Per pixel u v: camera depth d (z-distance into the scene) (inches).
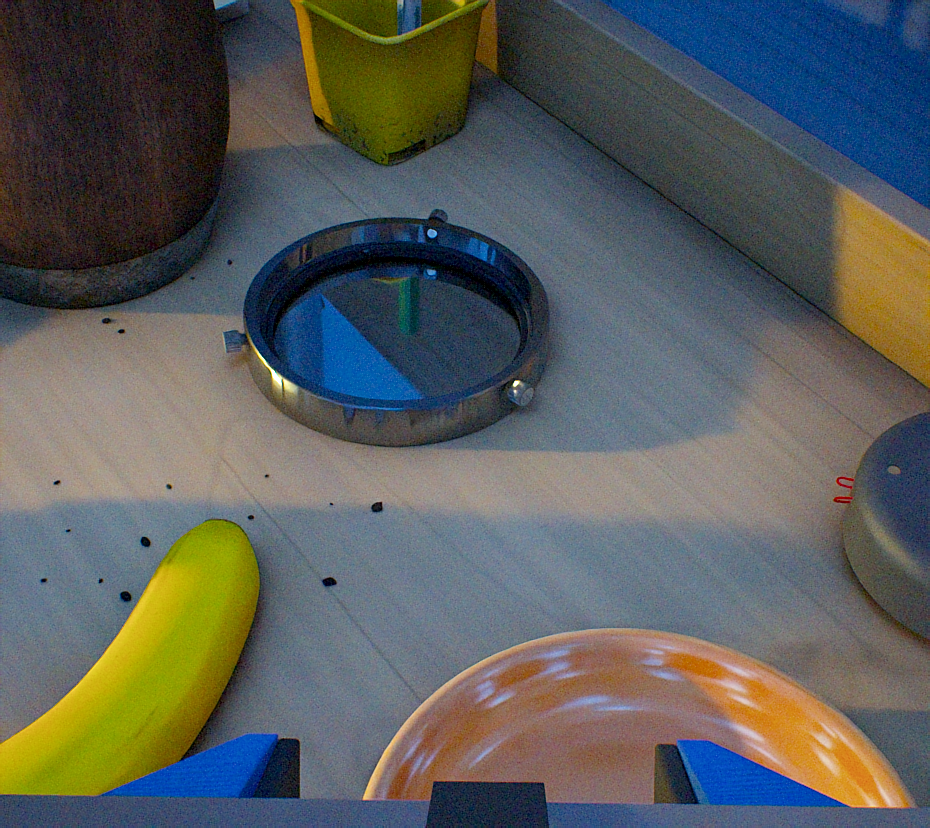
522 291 24.27
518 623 19.78
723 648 18.14
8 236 22.84
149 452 21.90
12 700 18.64
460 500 21.39
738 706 18.13
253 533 20.80
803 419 22.86
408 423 21.82
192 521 20.93
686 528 21.13
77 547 20.51
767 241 25.17
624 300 24.84
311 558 20.50
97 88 21.50
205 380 23.08
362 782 17.94
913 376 23.57
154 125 22.23
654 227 26.37
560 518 21.19
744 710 18.11
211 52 23.00
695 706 18.28
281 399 22.39
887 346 23.78
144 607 17.98
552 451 22.17
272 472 21.68
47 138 21.66
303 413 22.20
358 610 19.86
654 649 18.22
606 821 2.82
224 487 21.43
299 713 18.63
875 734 18.67
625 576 20.44
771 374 23.59
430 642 19.51
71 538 20.63
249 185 26.92
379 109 26.56
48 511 20.98
